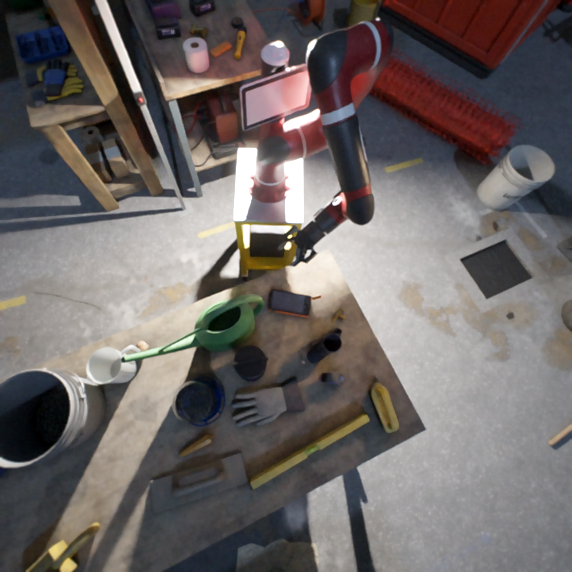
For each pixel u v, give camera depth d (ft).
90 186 6.573
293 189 4.865
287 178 4.883
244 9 5.806
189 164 6.574
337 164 2.858
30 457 3.014
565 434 6.102
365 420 3.526
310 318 4.071
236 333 3.434
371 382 3.831
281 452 3.537
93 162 6.891
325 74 2.465
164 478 3.369
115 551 3.179
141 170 6.755
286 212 4.720
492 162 7.892
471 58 9.228
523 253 7.505
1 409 3.073
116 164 6.900
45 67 5.363
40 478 3.364
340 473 3.490
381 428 3.662
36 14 5.940
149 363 3.804
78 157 5.869
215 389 3.700
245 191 4.818
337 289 4.220
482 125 7.710
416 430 3.669
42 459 2.825
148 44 5.394
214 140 7.251
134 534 3.232
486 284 7.273
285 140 3.641
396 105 8.469
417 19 9.454
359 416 3.631
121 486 3.368
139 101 4.670
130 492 3.353
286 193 4.796
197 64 5.075
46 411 3.506
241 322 3.411
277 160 3.806
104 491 3.347
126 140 5.968
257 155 3.977
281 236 6.224
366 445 3.595
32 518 3.244
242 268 6.397
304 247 3.687
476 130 7.724
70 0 3.914
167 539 3.229
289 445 3.564
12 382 3.042
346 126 2.647
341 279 4.271
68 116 5.134
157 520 3.279
